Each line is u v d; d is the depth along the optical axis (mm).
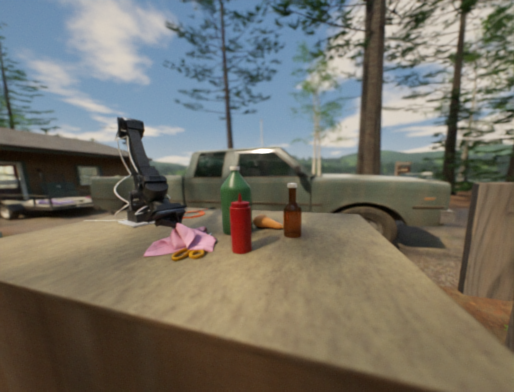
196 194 2711
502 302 1339
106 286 331
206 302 285
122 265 409
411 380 173
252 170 3697
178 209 530
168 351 283
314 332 228
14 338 417
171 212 506
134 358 309
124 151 9660
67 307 339
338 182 2163
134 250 492
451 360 191
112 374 334
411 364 188
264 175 4340
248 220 454
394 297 290
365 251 463
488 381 171
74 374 370
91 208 5765
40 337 384
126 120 698
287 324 240
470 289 384
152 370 301
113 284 337
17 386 453
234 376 254
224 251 476
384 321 243
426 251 2230
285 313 260
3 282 351
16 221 4145
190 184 2722
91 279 354
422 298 286
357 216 847
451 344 209
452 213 1912
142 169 584
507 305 1309
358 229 648
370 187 2074
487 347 205
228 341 221
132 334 300
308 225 709
